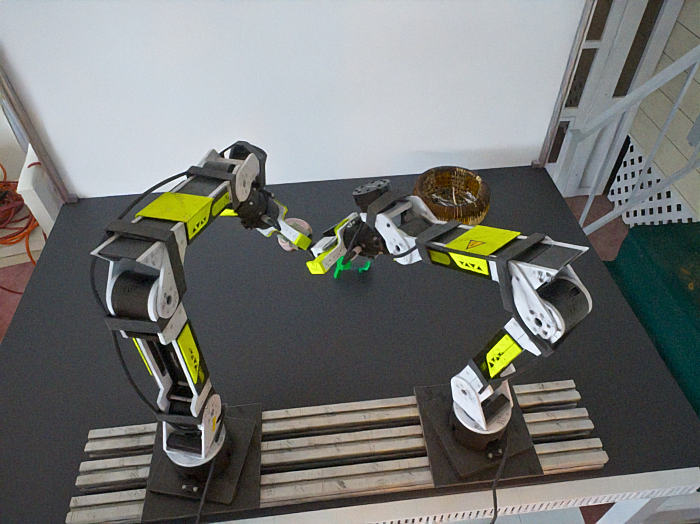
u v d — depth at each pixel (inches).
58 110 49.98
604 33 86.40
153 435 36.85
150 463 35.27
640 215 100.27
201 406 30.39
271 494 33.69
